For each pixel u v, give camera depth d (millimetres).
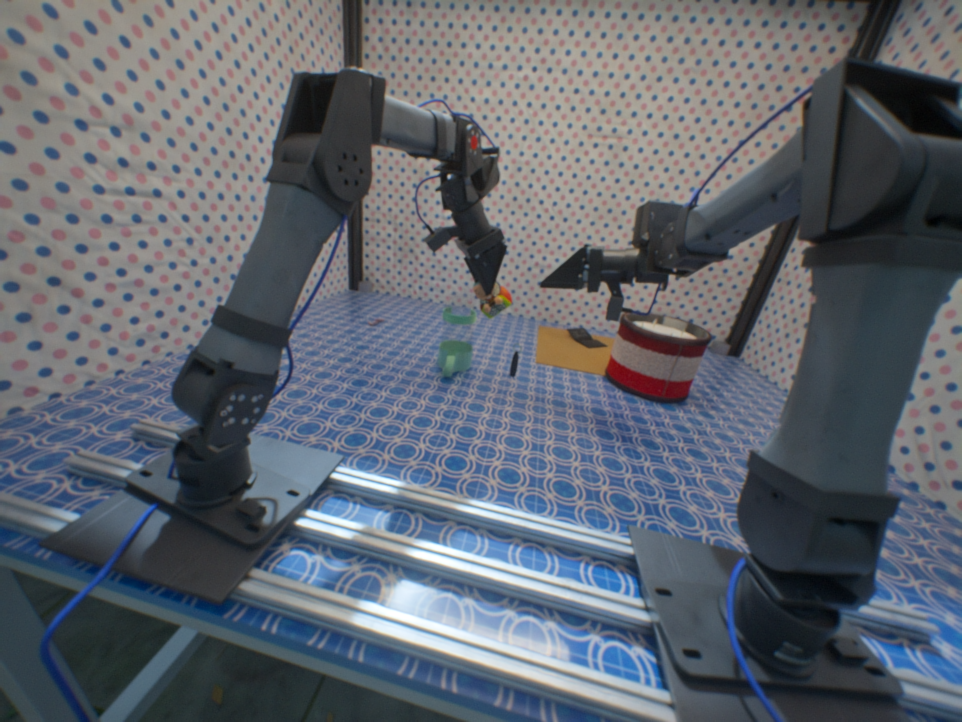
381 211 1205
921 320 227
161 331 658
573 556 385
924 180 207
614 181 1039
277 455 436
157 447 458
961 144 211
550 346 991
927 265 215
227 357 318
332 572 337
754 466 294
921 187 208
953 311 575
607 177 1039
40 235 476
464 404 651
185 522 338
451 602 325
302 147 339
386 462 484
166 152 610
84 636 945
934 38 689
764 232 1013
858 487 243
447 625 307
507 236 1154
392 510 412
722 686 268
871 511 244
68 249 507
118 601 341
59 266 501
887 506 243
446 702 292
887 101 263
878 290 226
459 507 403
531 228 1131
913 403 608
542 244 1142
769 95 904
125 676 882
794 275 945
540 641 304
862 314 232
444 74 1025
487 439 561
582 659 296
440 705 296
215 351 322
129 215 574
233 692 879
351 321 986
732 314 1108
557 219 1107
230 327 323
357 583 330
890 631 347
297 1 826
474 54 994
